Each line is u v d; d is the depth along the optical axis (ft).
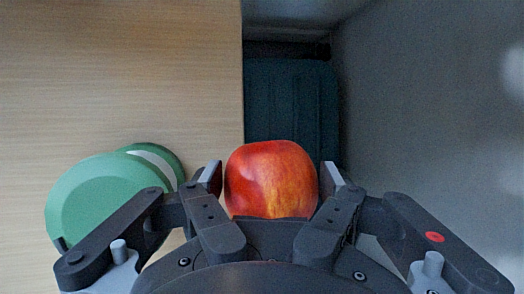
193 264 0.281
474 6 1.830
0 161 0.970
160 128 1.060
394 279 0.260
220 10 1.064
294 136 3.302
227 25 1.074
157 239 0.419
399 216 0.364
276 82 3.219
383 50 2.741
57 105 0.988
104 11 0.990
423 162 2.297
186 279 0.165
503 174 1.691
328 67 3.330
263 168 0.508
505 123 1.670
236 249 0.262
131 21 1.009
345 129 3.511
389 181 2.722
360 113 3.171
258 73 3.171
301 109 3.304
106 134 1.026
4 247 0.995
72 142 1.007
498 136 1.712
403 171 2.528
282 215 0.502
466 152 1.922
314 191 0.535
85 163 0.614
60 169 1.008
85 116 1.008
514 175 1.632
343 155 3.583
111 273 0.300
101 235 0.325
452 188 2.039
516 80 1.604
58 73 0.980
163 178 0.667
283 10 3.094
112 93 1.018
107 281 0.289
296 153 0.540
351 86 3.338
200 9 1.050
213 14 1.060
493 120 1.737
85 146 1.017
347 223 0.314
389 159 2.710
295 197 0.503
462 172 1.956
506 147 1.669
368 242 3.106
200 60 1.066
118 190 0.616
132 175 0.624
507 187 1.671
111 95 1.018
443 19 2.063
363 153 3.140
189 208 0.353
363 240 3.202
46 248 1.022
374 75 2.895
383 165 2.803
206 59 1.070
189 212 0.358
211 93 1.084
